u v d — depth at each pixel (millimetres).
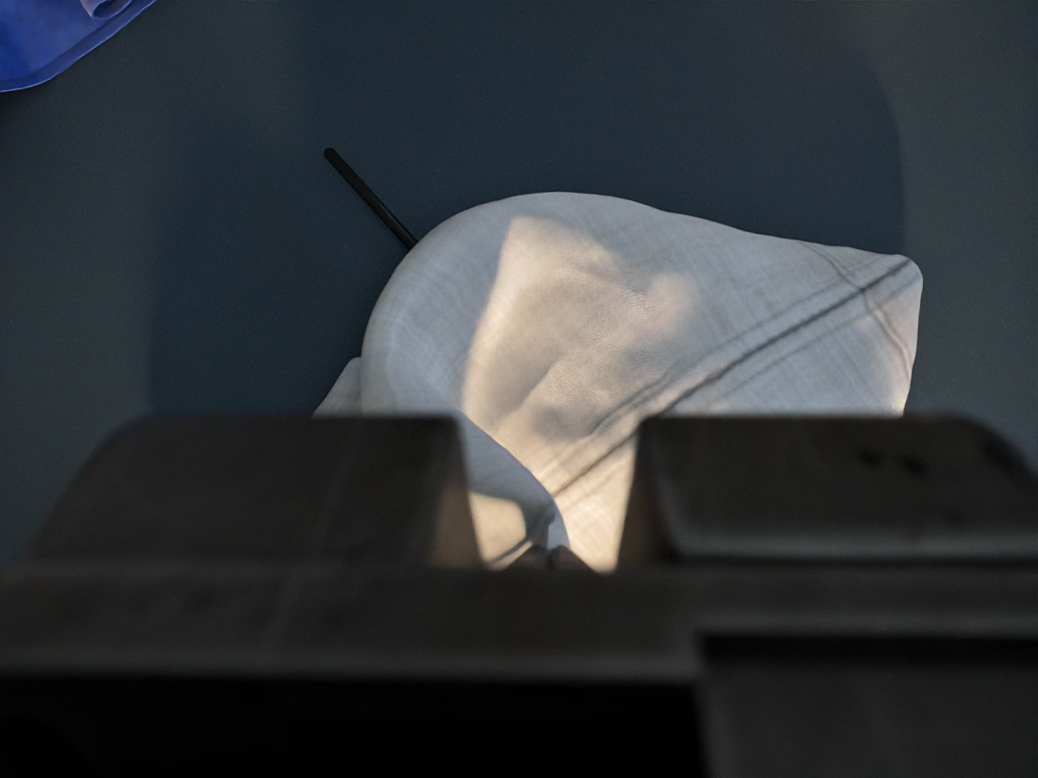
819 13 238
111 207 241
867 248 229
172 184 241
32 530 230
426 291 186
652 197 234
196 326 235
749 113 235
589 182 235
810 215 231
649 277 192
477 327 199
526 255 194
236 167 241
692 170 234
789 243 213
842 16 237
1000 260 226
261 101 243
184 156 242
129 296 238
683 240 197
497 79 240
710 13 240
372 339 179
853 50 236
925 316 225
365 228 237
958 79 233
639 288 191
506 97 240
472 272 192
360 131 240
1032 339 223
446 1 244
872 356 204
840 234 229
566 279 194
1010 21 235
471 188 237
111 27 247
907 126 232
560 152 237
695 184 233
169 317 236
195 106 244
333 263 236
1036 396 221
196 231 239
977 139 231
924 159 231
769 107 235
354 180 229
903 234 229
